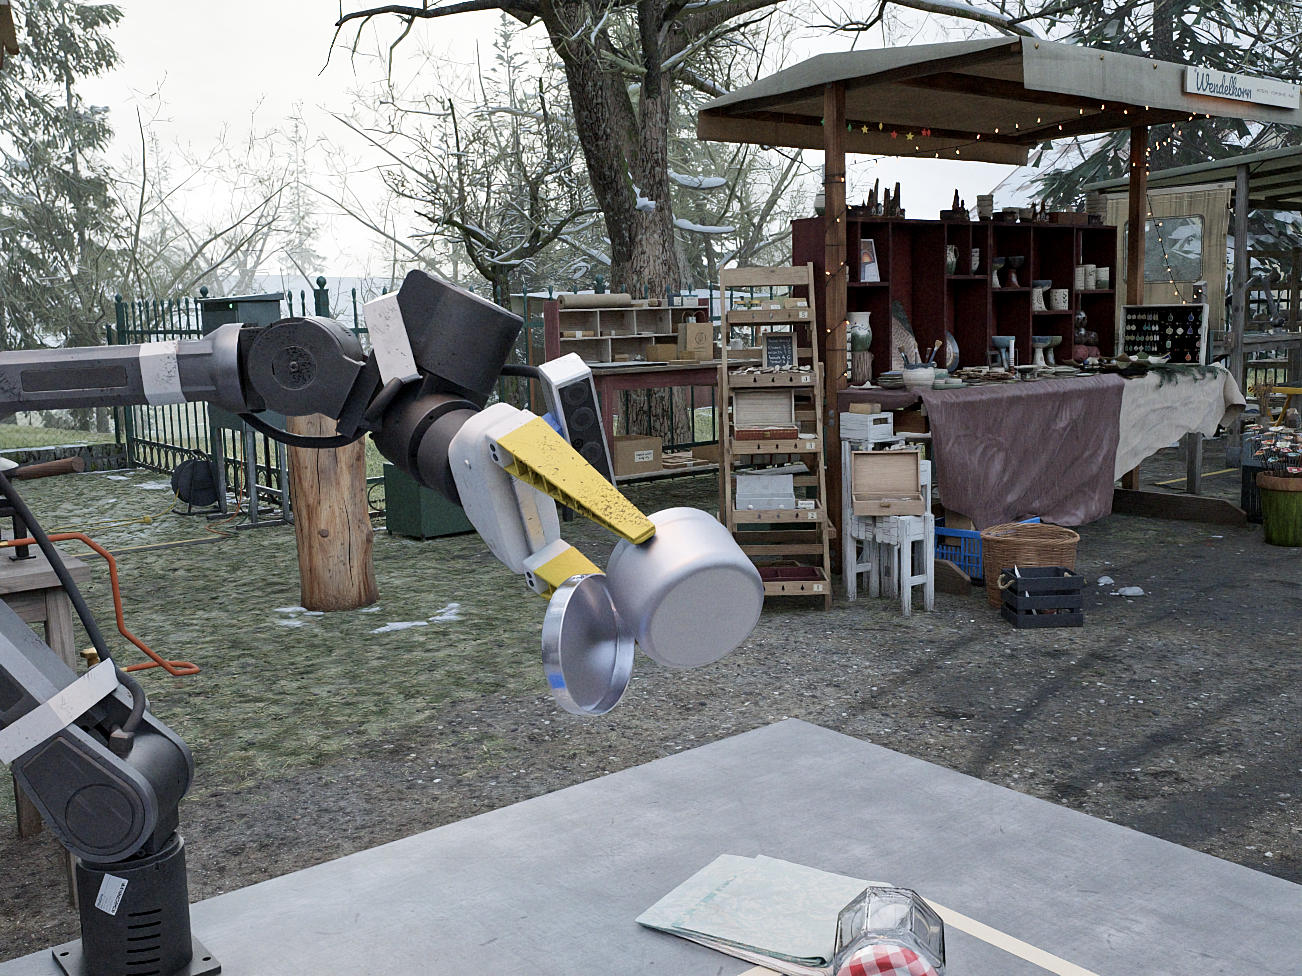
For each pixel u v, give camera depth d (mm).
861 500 5051
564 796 1105
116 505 8368
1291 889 898
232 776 3360
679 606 598
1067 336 6779
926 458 7016
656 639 603
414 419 747
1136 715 3657
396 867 972
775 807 1069
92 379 752
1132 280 6919
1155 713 3656
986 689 3937
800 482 5301
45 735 762
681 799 1091
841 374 5541
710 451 7864
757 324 5462
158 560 6377
